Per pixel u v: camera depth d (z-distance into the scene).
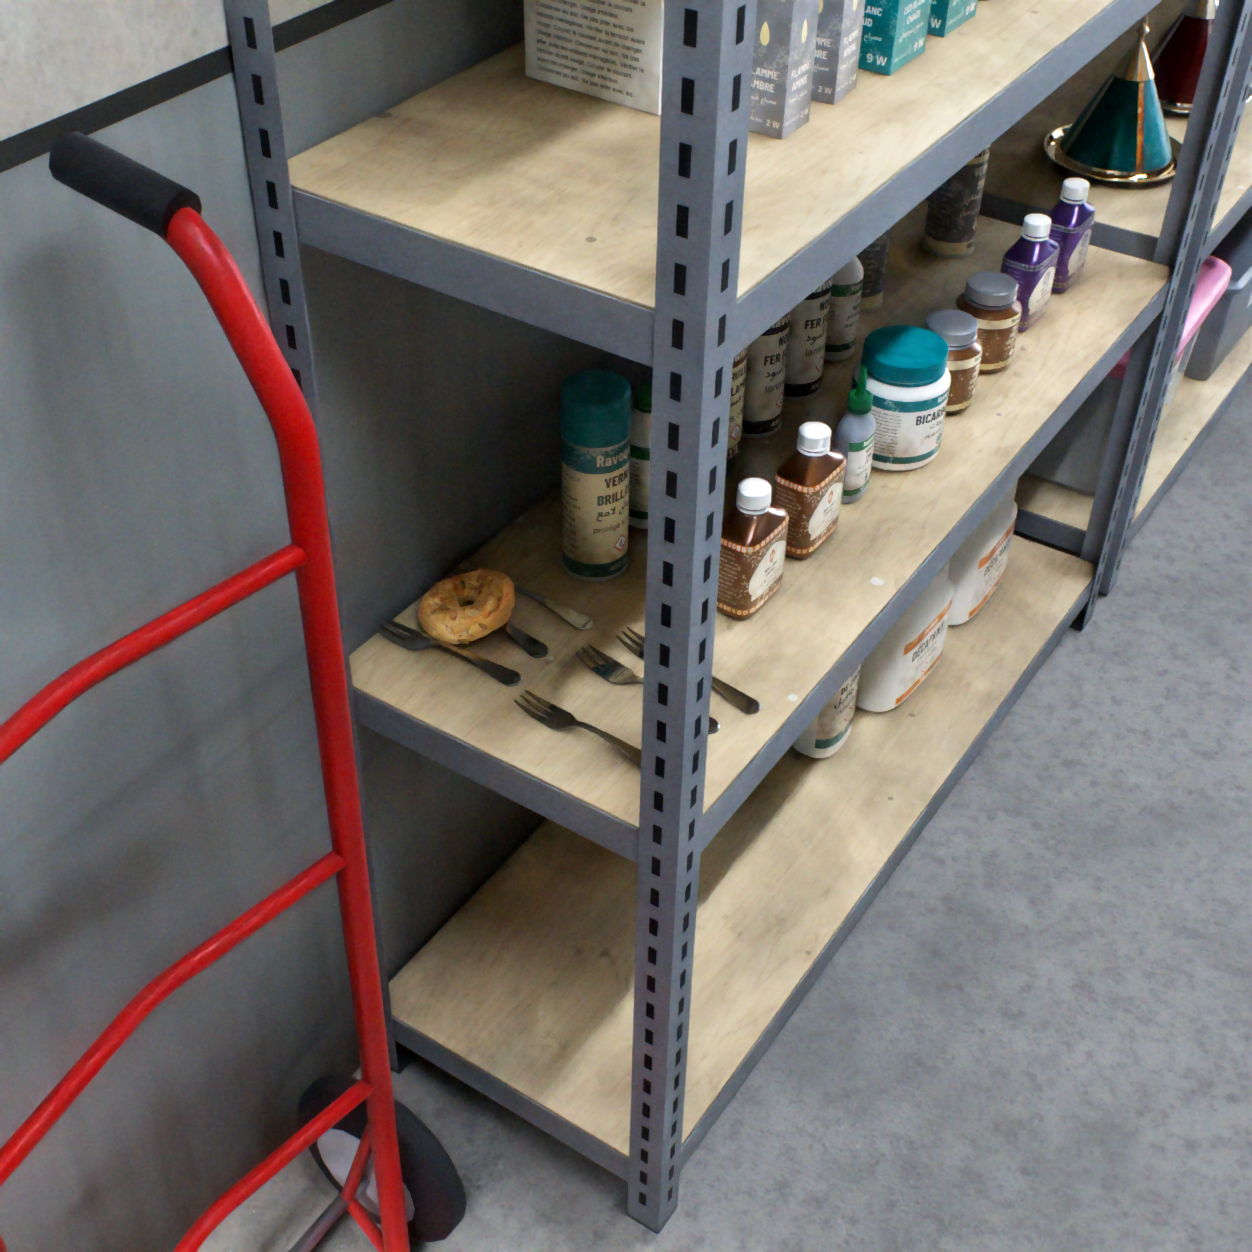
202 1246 1.670
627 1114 1.676
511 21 1.370
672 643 1.186
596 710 1.443
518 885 1.909
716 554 1.158
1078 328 1.970
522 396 1.601
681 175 0.962
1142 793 2.177
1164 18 2.765
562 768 1.387
